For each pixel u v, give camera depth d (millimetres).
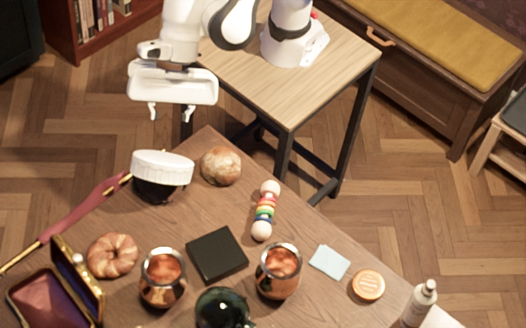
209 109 3145
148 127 3040
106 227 1722
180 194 1806
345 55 2323
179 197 1801
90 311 1556
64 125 2988
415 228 2911
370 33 2967
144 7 3335
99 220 1731
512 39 3052
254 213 1802
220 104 3171
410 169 3092
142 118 3065
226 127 3097
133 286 1639
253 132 3100
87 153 2919
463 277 2802
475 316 2706
